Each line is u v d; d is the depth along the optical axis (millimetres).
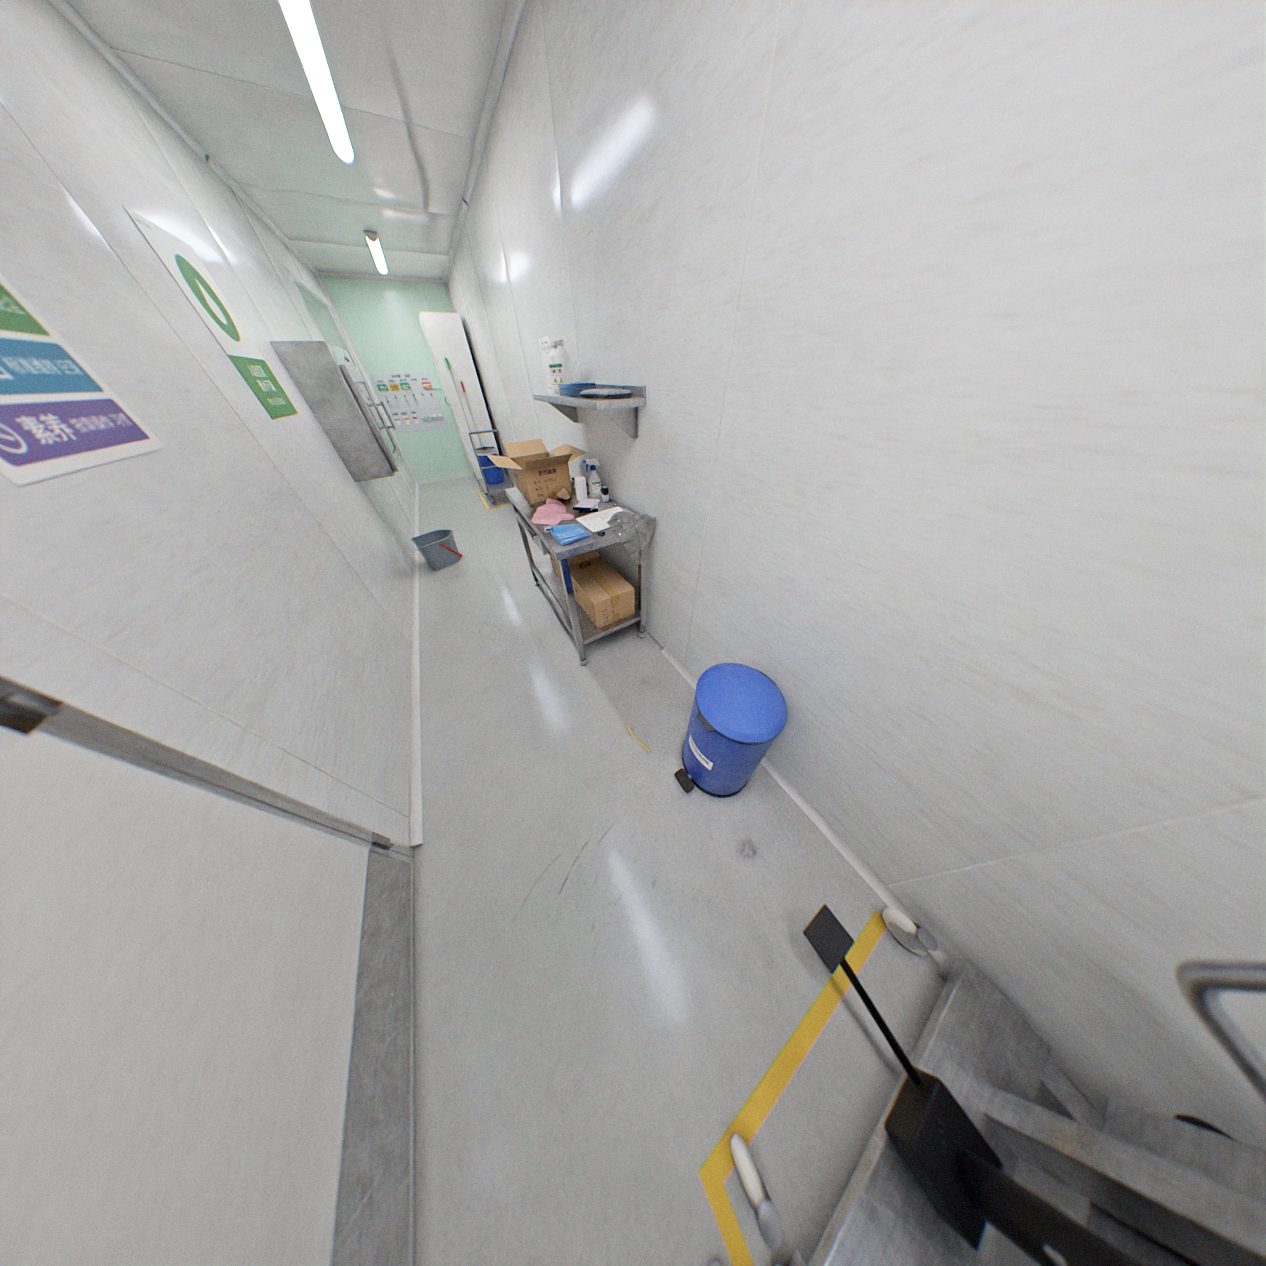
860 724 853
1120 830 486
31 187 650
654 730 1455
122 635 522
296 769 763
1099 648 443
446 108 1411
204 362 998
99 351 665
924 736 710
